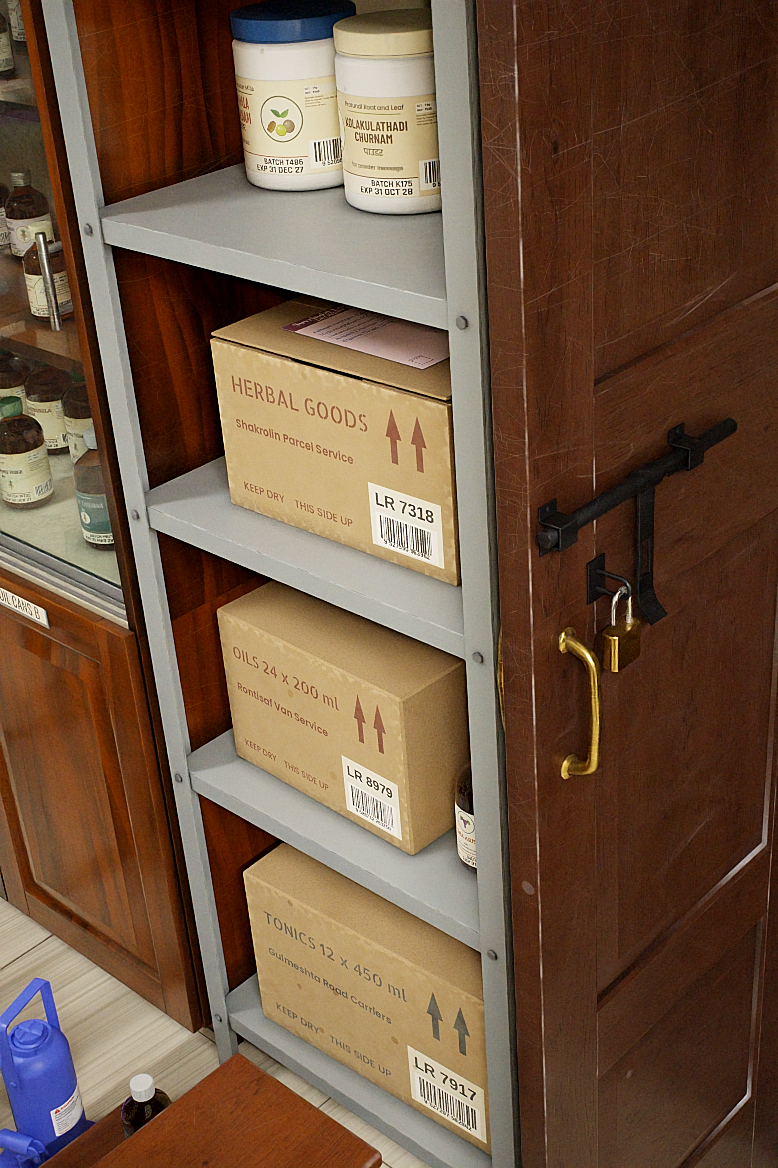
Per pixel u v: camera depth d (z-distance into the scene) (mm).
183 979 2225
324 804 1938
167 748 2027
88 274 1718
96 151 1706
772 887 1803
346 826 1904
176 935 2185
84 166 1643
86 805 2214
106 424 1827
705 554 1455
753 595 1558
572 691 1351
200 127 1801
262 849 2265
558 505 1252
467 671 1550
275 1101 1771
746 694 1612
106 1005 2458
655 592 1409
